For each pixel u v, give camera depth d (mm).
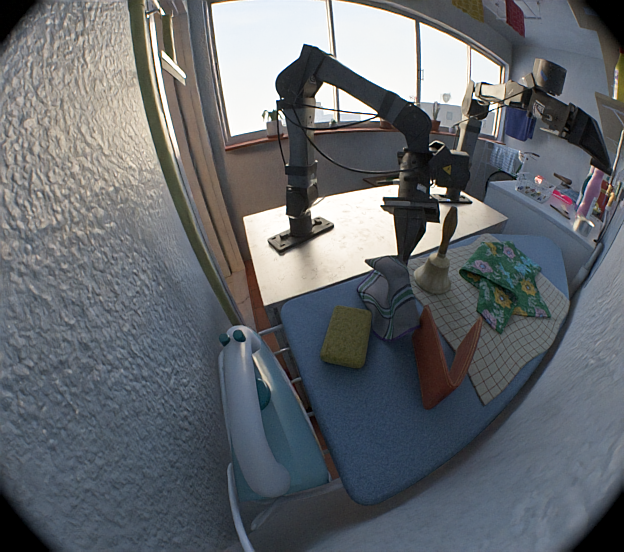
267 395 205
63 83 71
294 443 173
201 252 373
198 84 992
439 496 115
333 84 300
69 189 114
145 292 243
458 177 303
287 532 165
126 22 135
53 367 71
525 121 1508
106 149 175
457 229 572
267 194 1677
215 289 433
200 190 1312
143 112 279
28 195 64
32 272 70
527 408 155
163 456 143
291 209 518
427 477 191
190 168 1197
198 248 365
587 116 102
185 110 994
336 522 164
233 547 120
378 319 332
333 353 283
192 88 924
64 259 107
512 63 1284
